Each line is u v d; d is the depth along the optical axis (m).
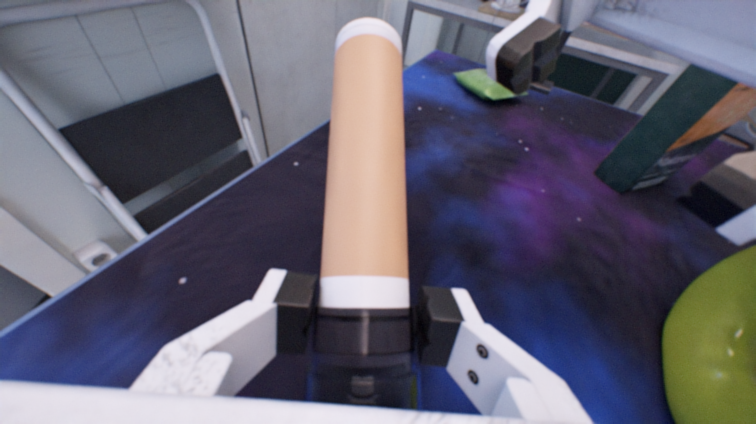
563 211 0.390
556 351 0.260
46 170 0.593
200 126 0.788
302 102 1.203
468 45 2.410
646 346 0.273
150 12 0.624
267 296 0.075
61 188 0.628
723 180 0.059
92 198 0.688
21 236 0.596
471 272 0.306
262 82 0.974
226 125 0.855
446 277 0.299
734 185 0.058
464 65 0.722
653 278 0.330
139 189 0.710
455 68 0.701
